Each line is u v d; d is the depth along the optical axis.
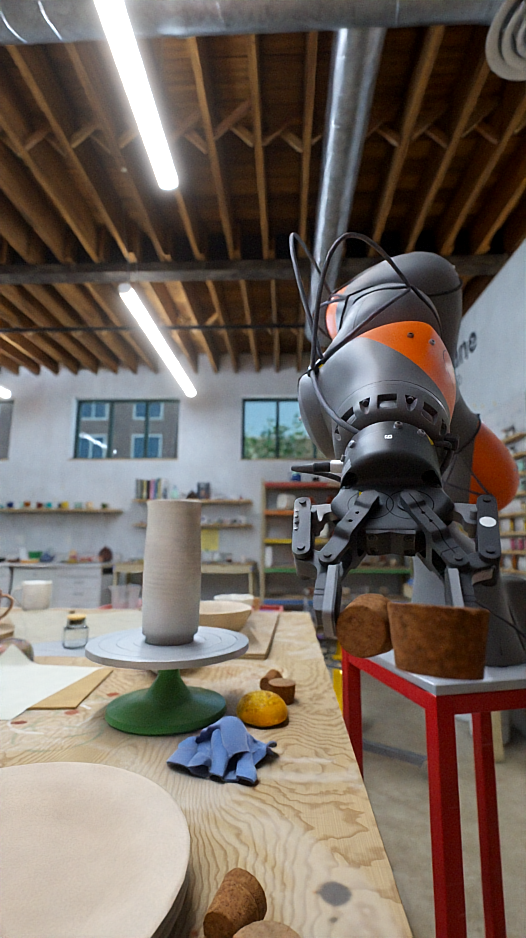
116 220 3.355
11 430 6.199
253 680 0.867
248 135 2.612
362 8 1.590
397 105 2.581
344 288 0.786
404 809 2.024
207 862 0.377
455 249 3.695
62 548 5.902
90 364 6.043
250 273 3.719
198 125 2.805
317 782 0.503
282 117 2.746
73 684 0.821
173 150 2.804
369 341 0.447
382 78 2.509
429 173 2.974
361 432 0.367
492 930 1.028
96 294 4.237
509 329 2.998
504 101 2.532
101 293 4.336
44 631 1.296
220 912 0.292
